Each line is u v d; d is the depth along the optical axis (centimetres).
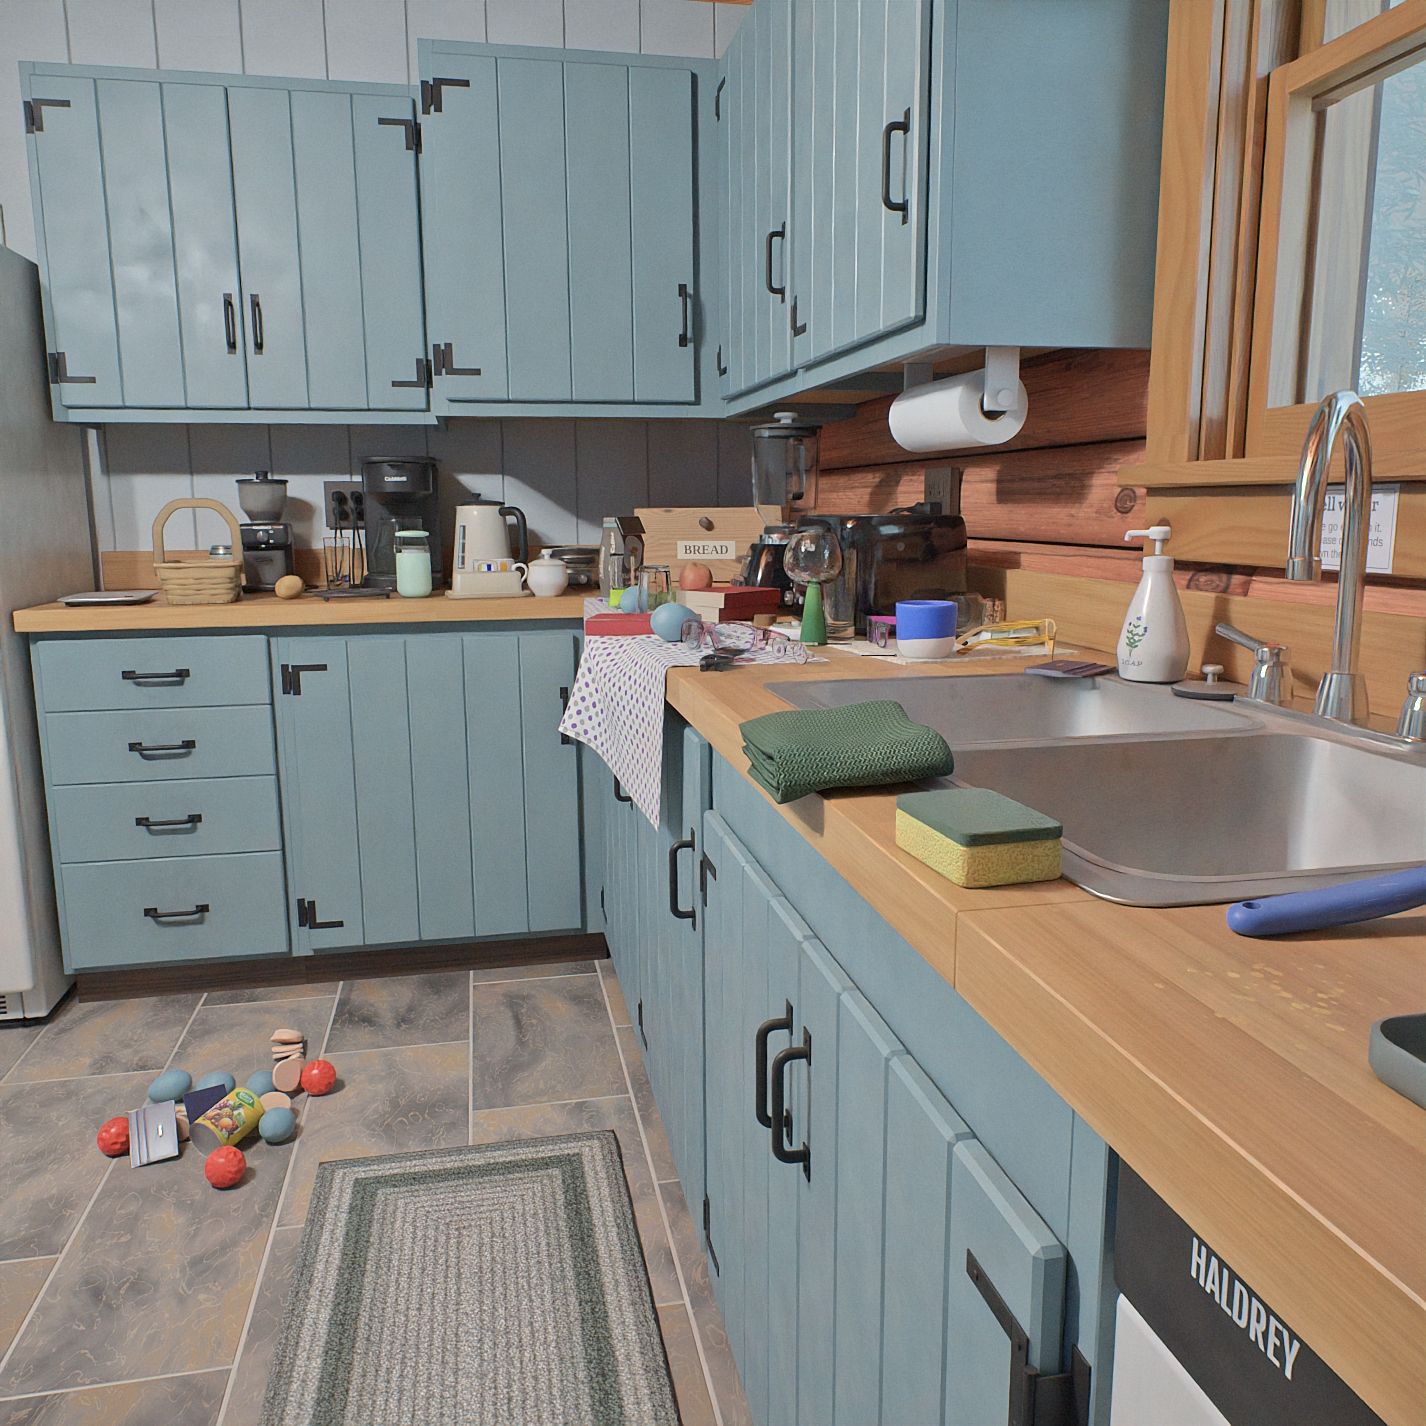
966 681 140.0
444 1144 209.9
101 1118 219.7
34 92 256.8
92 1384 153.0
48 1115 220.9
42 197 260.3
